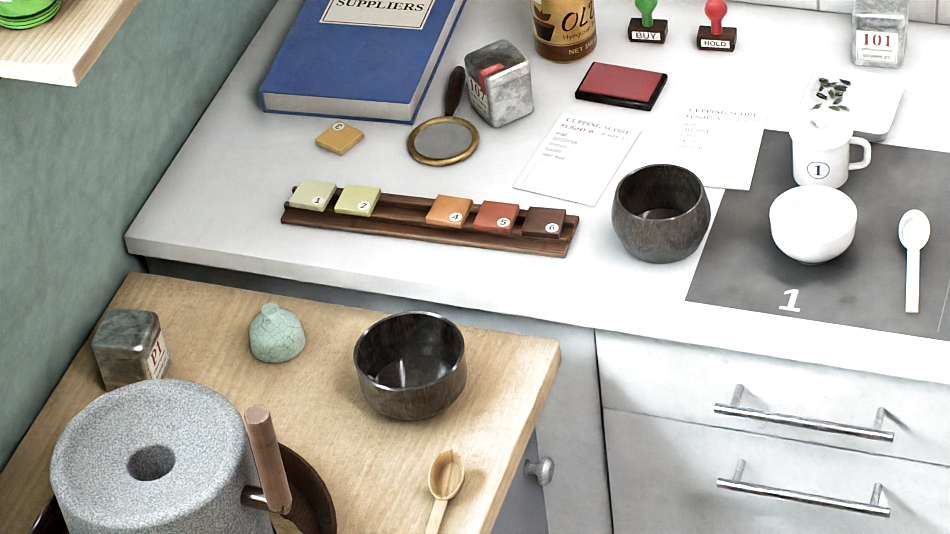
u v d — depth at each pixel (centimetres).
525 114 255.1
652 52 262.0
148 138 250.3
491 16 271.5
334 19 268.8
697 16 266.6
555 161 248.0
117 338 229.7
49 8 200.2
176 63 254.5
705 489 247.0
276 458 194.4
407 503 217.8
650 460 246.7
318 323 239.5
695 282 230.4
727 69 257.8
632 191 237.3
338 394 230.7
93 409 205.7
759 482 242.9
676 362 233.5
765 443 237.9
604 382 239.8
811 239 232.4
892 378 224.0
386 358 230.9
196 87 260.7
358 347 225.7
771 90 253.8
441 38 266.3
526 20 270.0
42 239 229.6
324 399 230.4
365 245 241.0
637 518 255.0
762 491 237.2
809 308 225.5
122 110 243.0
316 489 214.9
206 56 262.1
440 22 265.8
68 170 232.9
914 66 254.3
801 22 263.3
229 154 256.2
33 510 222.8
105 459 202.6
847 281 227.9
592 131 251.4
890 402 226.6
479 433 224.1
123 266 249.0
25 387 230.8
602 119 253.3
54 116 228.2
